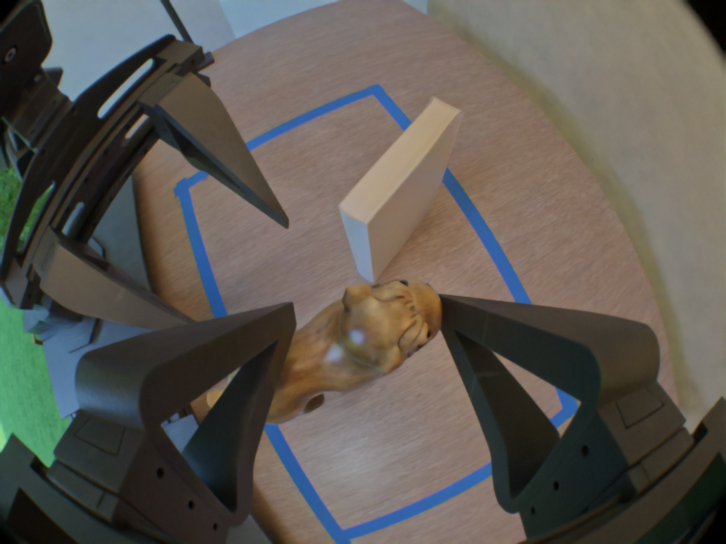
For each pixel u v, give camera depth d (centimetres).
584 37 31.6
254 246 40.1
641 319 32.3
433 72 44.6
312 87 45.8
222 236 40.9
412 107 43.0
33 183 6.7
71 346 34.1
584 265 35.4
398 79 44.7
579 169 38.5
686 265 32.9
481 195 38.9
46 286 6.7
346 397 35.0
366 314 8.6
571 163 38.9
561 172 38.7
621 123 37.4
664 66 17.2
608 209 36.7
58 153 7.5
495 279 36.3
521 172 39.1
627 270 34.3
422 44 46.8
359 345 8.6
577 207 37.2
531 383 33.0
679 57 11.8
